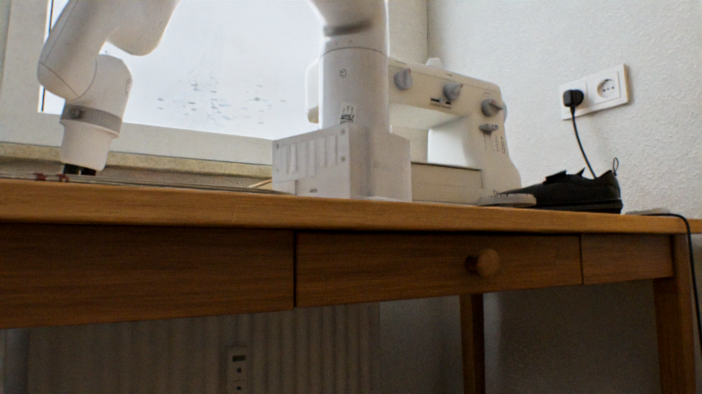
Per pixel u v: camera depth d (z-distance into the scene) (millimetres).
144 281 341
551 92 1090
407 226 427
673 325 750
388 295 452
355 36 504
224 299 370
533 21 1142
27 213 276
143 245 344
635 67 921
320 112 520
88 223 319
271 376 993
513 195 558
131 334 859
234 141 1195
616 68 946
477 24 1305
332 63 507
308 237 415
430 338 1347
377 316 1150
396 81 736
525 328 1119
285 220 364
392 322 1285
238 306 376
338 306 1095
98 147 625
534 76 1133
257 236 391
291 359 1017
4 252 298
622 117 941
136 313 336
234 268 377
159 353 881
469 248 515
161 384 875
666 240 753
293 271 404
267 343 998
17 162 876
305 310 1048
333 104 501
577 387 993
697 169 817
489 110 829
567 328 1023
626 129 933
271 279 393
